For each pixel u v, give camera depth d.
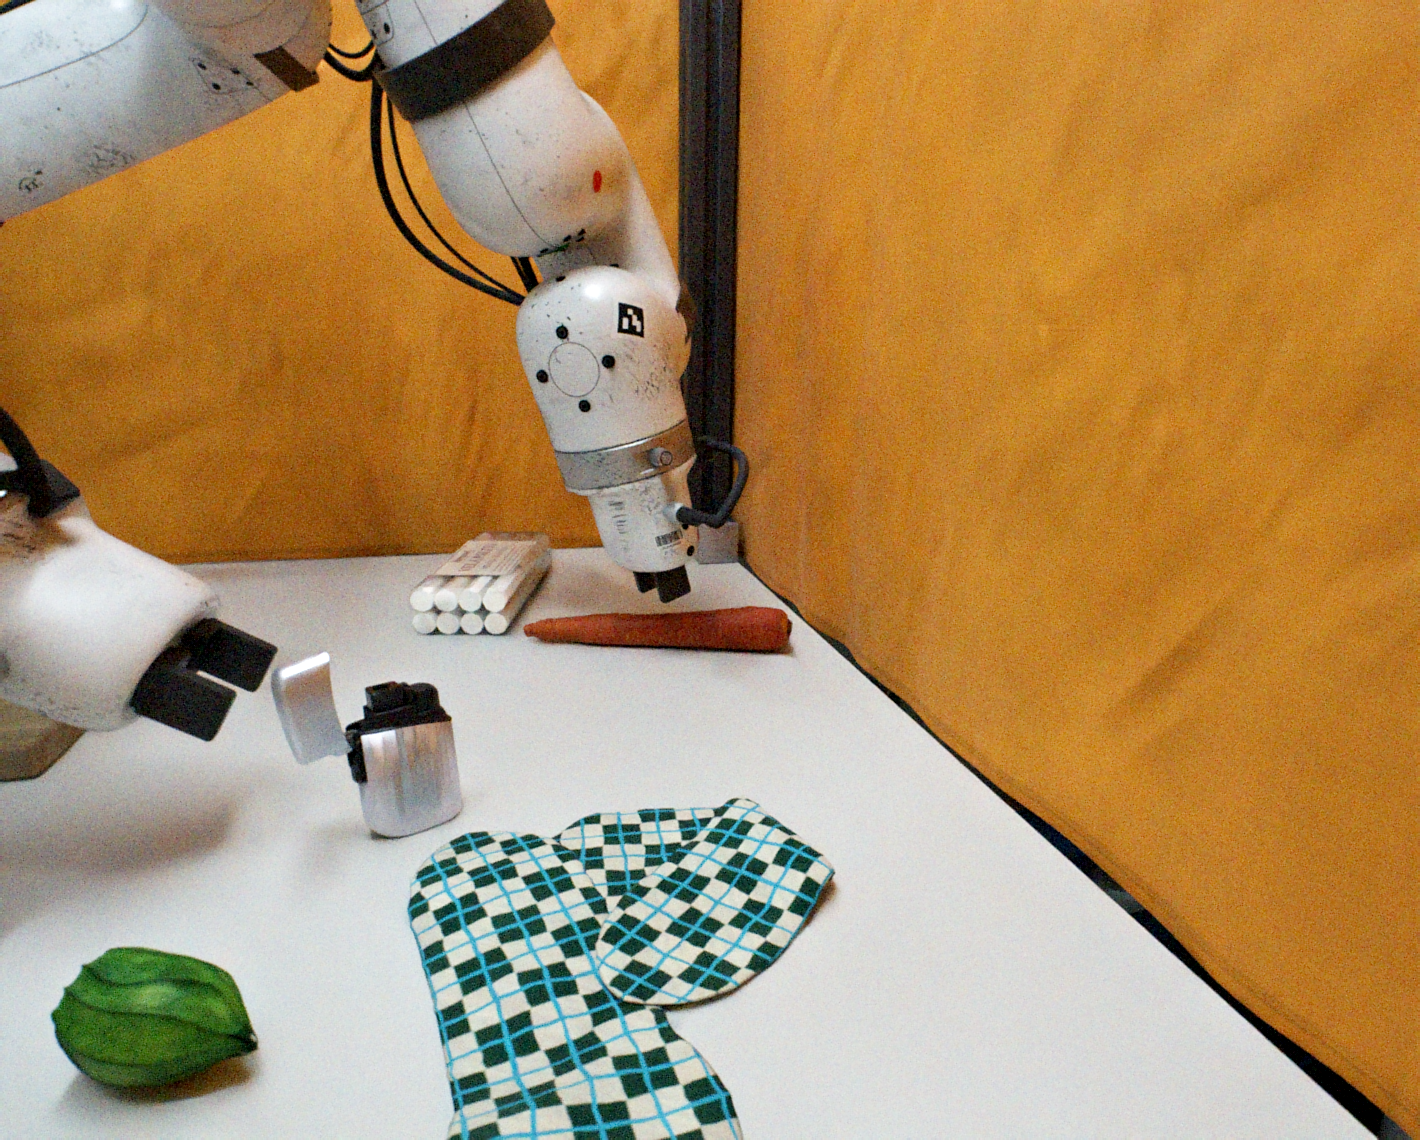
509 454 0.726
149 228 0.593
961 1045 0.228
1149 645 0.281
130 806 0.324
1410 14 0.184
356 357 0.660
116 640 0.249
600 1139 0.185
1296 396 0.220
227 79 0.427
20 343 0.591
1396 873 0.204
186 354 0.624
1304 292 0.216
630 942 0.257
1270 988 0.237
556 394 0.423
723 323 0.706
